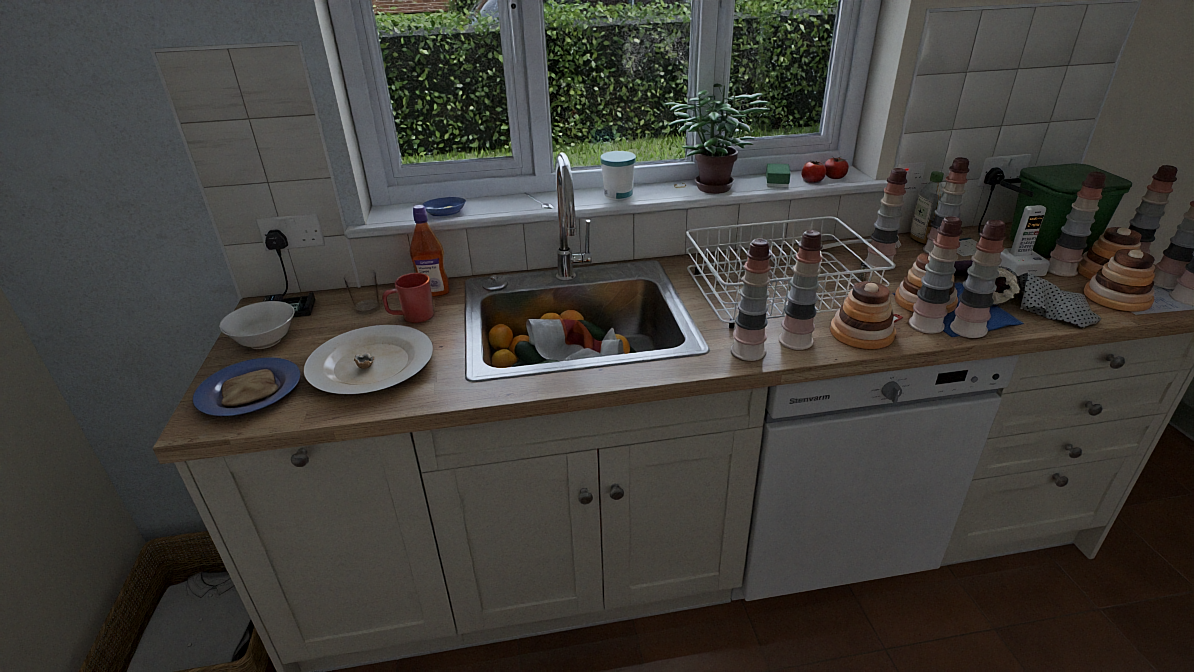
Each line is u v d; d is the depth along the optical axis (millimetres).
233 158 1570
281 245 1669
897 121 1816
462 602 1691
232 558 1491
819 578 1871
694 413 1505
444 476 1465
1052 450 1792
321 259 1734
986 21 1708
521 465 1487
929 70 1750
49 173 1525
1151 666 1793
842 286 1679
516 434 1448
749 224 1771
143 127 1509
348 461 1409
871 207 1935
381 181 1791
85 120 1482
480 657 1861
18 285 1643
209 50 1449
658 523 1675
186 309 1748
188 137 1530
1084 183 1648
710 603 1977
